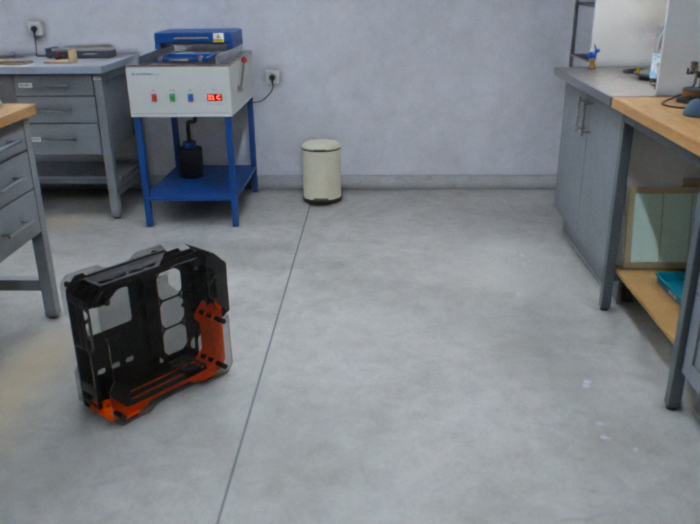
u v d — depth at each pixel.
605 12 3.686
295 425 2.375
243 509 2.003
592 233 3.345
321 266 3.675
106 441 2.304
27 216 2.864
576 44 4.627
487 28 4.609
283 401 2.510
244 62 4.275
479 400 2.503
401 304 3.241
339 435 2.321
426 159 4.928
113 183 4.352
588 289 3.373
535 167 4.924
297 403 2.497
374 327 3.031
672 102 2.735
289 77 4.759
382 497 2.043
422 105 4.797
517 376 2.650
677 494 2.042
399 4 4.573
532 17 4.576
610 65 3.779
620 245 3.116
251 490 2.077
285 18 4.625
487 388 2.575
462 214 4.449
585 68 3.742
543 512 1.979
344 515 1.976
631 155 2.974
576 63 4.669
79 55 4.476
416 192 4.910
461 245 3.939
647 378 2.628
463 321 3.075
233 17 4.633
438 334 2.966
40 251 3.022
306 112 4.838
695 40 2.799
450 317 3.112
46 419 2.422
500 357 2.783
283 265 3.693
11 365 2.764
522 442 2.276
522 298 3.287
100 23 4.672
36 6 4.647
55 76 4.132
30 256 3.851
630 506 1.998
